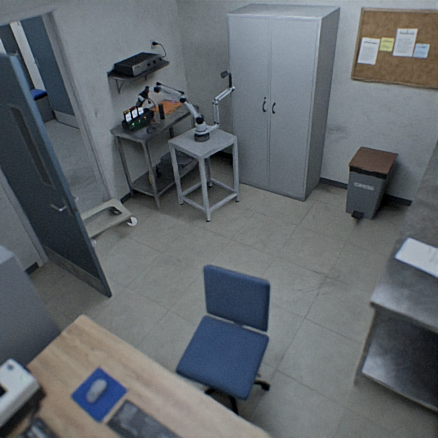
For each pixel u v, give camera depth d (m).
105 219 4.117
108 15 3.405
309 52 3.106
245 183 4.417
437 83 3.089
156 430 1.661
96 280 3.153
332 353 2.671
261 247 3.575
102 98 3.631
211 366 2.183
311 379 2.536
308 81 3.254
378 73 3.301
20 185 2.955
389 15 3.008
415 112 3.326
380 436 2.232
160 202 4.285
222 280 2.203
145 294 3.236
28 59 6.099
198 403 1.759
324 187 4.256
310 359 2.649
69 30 3.133
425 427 2.251
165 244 3.718
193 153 3.478
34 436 1.668
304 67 3.203
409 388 2.245
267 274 3.303
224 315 2.385
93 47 3.375
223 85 4.331
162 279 3.356
